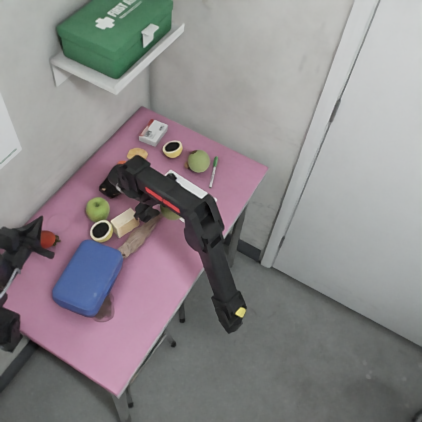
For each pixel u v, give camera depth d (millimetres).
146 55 1295
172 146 1695
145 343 1315
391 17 1188
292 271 2264
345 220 1815
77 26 1197
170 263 1467
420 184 1510
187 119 1872
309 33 1336
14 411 1857
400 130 1408
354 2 1194
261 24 1396
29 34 1148
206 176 1679
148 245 1497
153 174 1163
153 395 1939
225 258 1187
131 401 1872
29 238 1157
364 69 1329
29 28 1139
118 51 1164
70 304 1295
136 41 1220
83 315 1338
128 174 1176
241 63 1537
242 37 1464
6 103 1187
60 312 1345
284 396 1982
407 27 1185
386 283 1958
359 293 2108
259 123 1686
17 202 1420
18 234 1090
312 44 1356
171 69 1721
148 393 1942
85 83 1453
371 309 2147
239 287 2257
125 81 1227
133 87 1734
